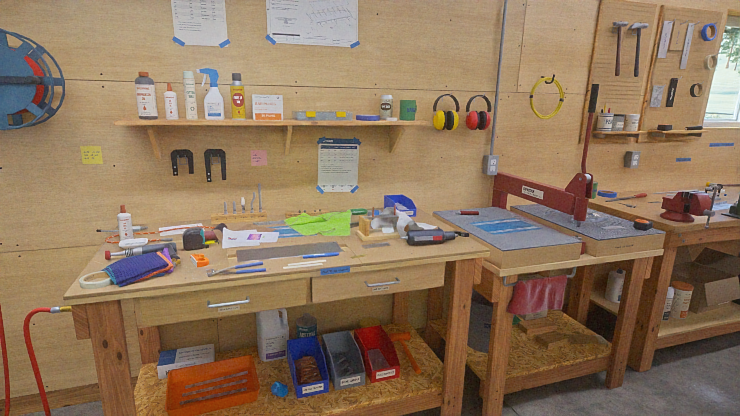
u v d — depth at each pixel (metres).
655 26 2.650
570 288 2.989
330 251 1.667
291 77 2.027
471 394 2.218
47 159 1.794
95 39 1.743
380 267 1.585
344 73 2.103
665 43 2.669
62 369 2.025
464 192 2.505
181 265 1.502
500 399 2.027
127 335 2.082
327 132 2.150
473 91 2.369
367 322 2.312
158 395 1.844
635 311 2.184
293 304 1.552
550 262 1.862
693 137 2.971
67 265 1.919
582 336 2.389
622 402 2.185
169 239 1.732
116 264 1.408
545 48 2.436
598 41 2.513
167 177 1.962
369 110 2.192
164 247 1.577
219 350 2.270
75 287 1.319
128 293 1.318
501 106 2.439
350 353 2.139
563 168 2.699
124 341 1.401
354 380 1.913
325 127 2.140
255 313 2.271
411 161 2.343
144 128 1.881
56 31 1.696
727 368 2.487
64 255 1.905
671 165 3.004
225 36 1.890
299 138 2.112
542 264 1.849
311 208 2.224
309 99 2.080
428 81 2.256
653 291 2.310
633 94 2.701
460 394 1.935
